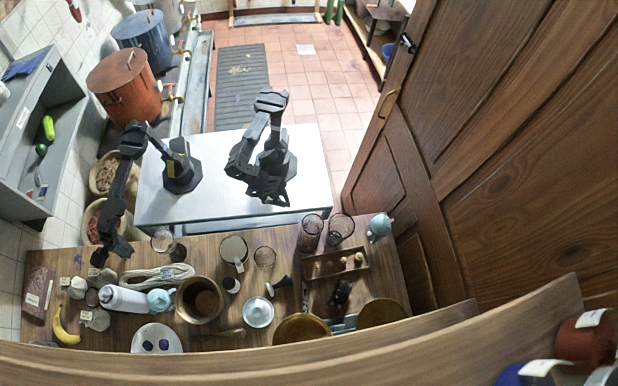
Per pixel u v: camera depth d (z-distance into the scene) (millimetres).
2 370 179
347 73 2649
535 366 184
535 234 452
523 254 487
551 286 273
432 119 799
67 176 1244
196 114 2076
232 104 2362
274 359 470
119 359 437
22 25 760
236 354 469
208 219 1147
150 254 917
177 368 445
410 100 911
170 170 1106
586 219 325
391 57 2153
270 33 2912
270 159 753
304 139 1343
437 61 709
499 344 242
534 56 380
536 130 429
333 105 2428
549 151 398
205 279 780
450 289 777
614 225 265
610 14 195
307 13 3115
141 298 768
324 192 1223
